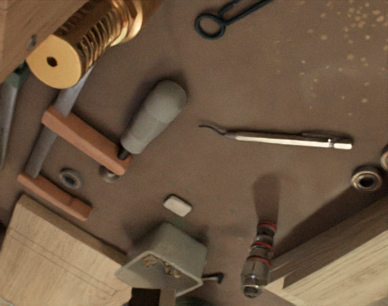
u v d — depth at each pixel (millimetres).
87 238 643
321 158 421
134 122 423
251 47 361
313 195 459
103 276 693
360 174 412
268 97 391
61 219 638
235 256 577
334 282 459
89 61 267
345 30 325
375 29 316
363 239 407
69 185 563
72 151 524
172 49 385
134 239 620
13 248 734
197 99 416
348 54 339
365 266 425
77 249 655
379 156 398
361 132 386
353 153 405
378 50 328
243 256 572
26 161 569
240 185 480
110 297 745
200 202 520
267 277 460
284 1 325
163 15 364
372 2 302
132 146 446
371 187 418
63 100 447
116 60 411
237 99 403
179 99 397
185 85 409
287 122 404
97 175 542
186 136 453
